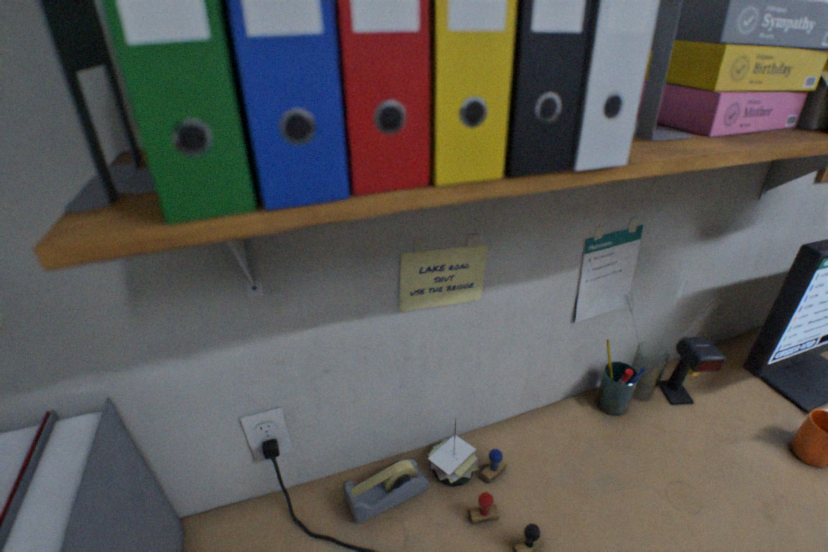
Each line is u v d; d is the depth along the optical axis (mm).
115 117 437
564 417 955
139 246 278
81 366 553
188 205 276
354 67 274
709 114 485
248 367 652
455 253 685
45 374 540
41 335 515
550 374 941
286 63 256
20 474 457
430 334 753
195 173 269
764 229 989
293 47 253
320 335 671
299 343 664
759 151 460
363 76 279
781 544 690
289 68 257
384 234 626
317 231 587
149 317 557
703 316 1073
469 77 301
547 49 309
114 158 455
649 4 317
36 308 497
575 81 330
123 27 219
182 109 249
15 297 482
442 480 818
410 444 884
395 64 282
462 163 333
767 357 881
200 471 718
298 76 262
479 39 290
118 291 526
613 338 965
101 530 465
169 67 236
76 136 432
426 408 846
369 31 266
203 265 551
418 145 316
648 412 959
